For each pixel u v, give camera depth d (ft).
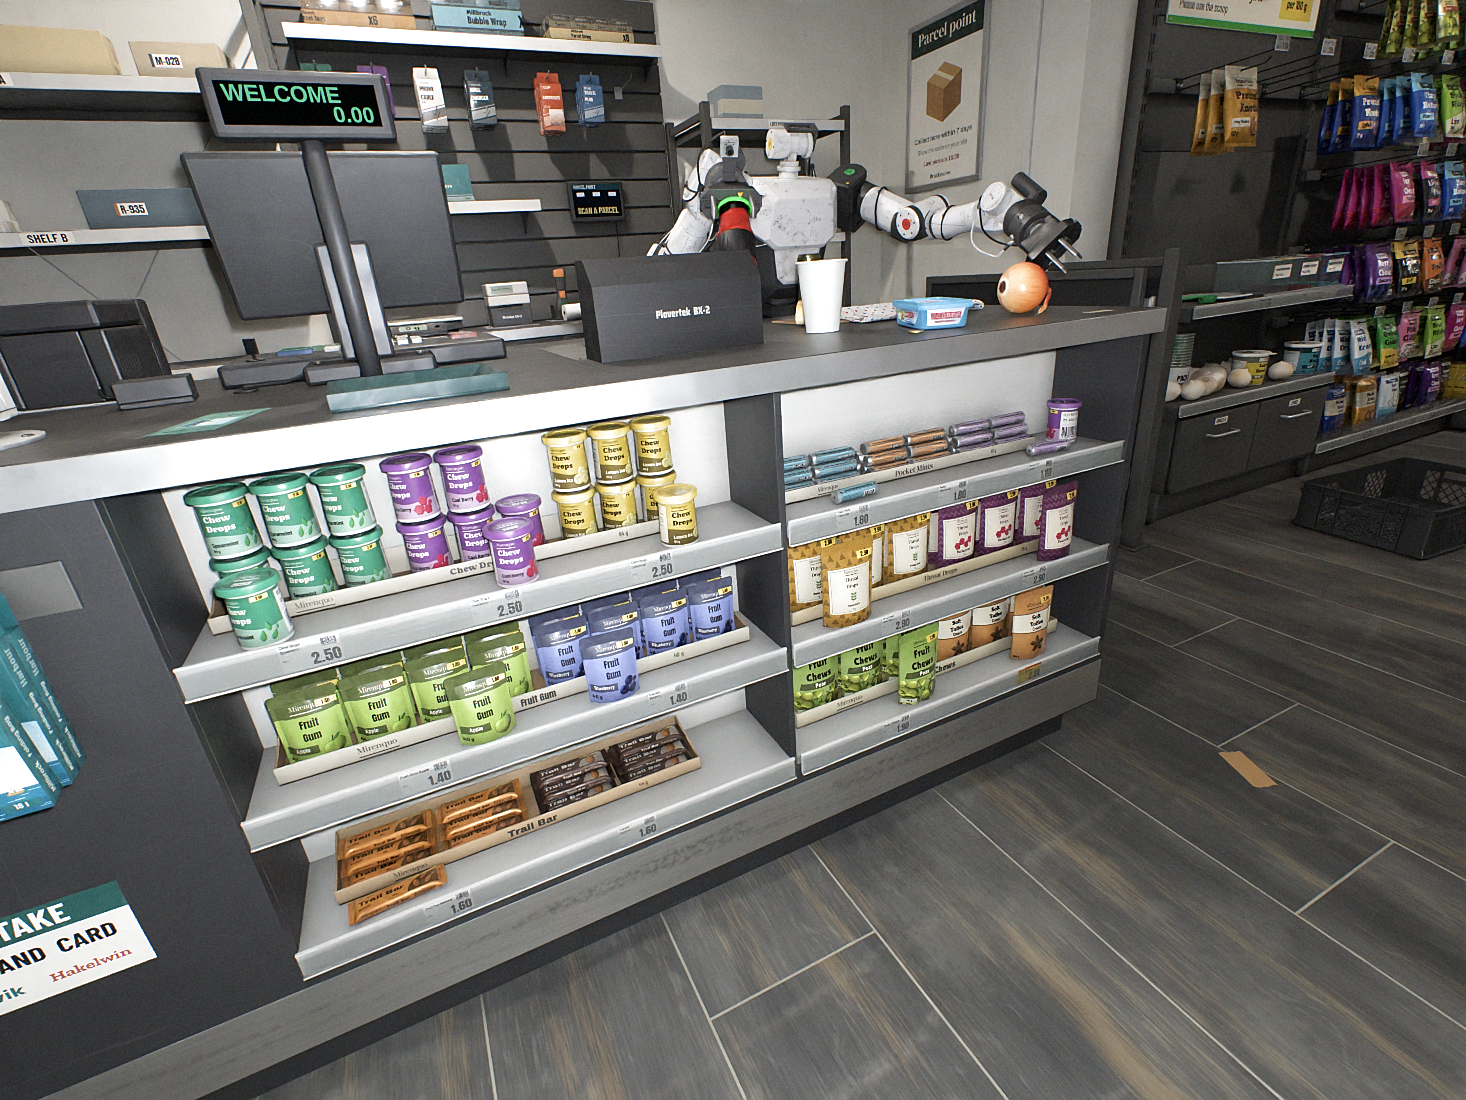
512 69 8.042
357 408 2.435
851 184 6.129
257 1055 2.902
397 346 3.775
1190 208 8.570
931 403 4.171
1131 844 4.116
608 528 3.307
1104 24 7.347
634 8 8.396
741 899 3.952
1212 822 4.227
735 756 3.854
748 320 3.538
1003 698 4.437
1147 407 7.492
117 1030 2.620
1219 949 3.474
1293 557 7.547
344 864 3.190
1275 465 9.658
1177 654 5.954
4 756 1.883
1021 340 3.492
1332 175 9.400
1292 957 3.409
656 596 3.464
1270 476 9.690
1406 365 11.030
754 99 8.744
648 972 3.578
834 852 4.220
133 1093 2.718
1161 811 4.337
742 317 3.519
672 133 8.892
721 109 8.628
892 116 10.125
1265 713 5.144
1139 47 7.516
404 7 7.102
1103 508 4.440
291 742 2.885
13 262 6.787
